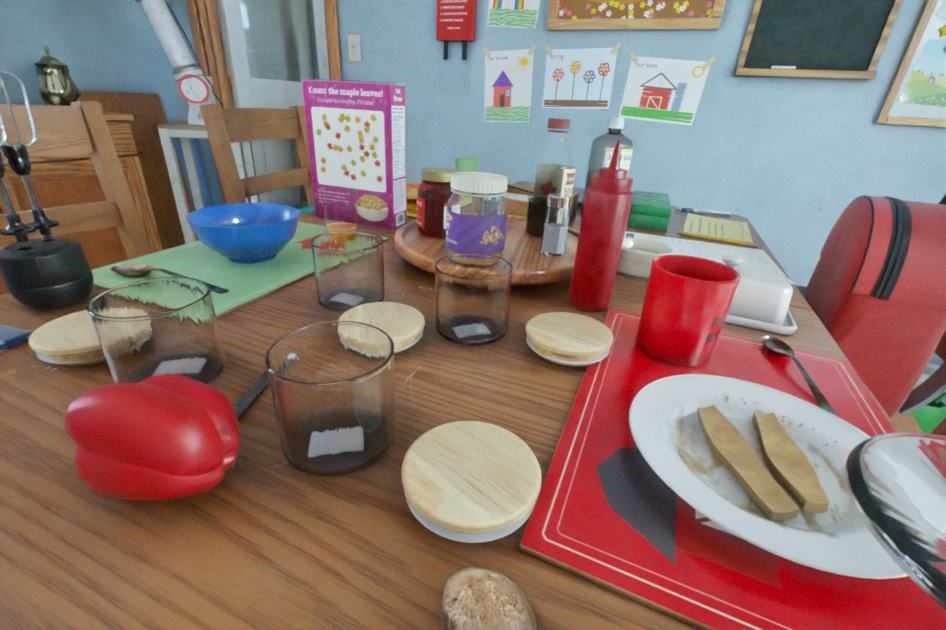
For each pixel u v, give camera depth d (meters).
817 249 1.660
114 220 0.907
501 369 0.434
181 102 2.595
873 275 0.734
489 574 0.213
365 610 0.224
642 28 1.599
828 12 1.402
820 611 0.231
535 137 1.917
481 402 0.384
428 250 0.660
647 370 0.439
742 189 1.683
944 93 1.365
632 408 0.351
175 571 0.236
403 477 0.275
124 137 1.995
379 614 0.222
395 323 0.461
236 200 1.157
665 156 1.745
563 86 1.795
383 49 2.039
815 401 0.405
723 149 1.659
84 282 0.507
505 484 0.273
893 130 1.451
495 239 0.599
